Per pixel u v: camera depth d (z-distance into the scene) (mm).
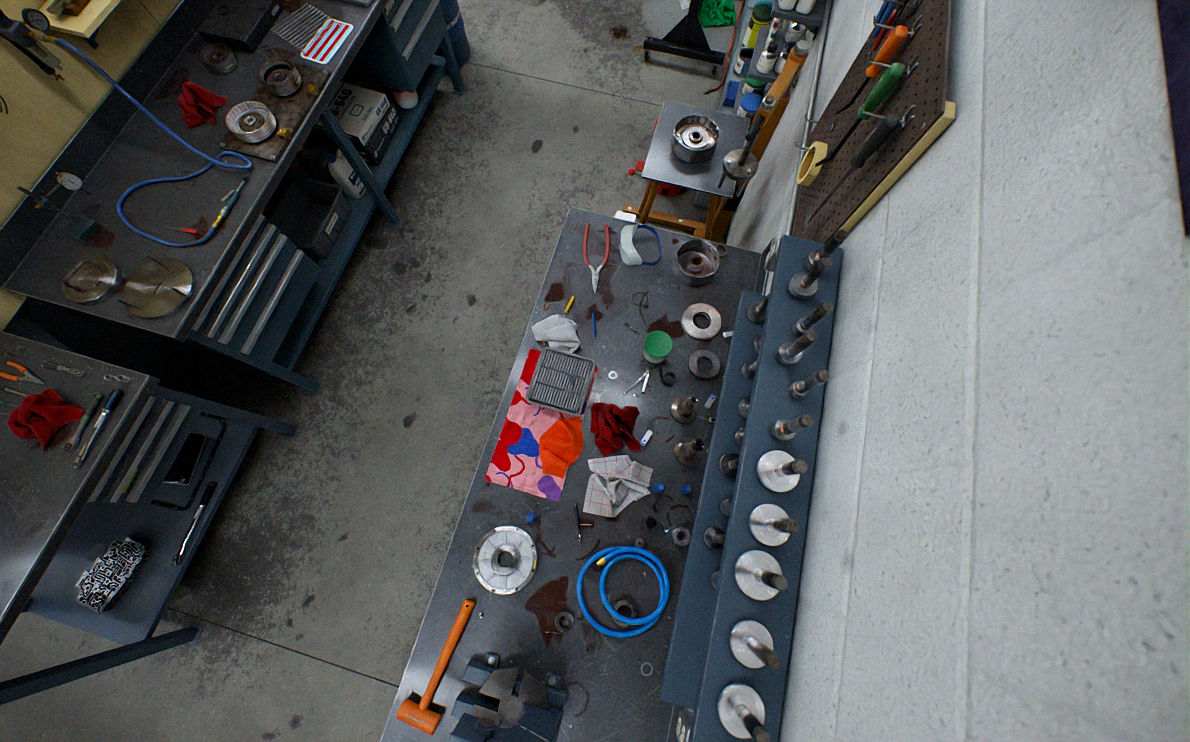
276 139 1767
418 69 2490
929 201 684
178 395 1642
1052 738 334
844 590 630
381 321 2505
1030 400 427
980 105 627
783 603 740
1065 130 472
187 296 1560
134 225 1661
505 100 2992
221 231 1656
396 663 2005
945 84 687
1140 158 386
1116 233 390
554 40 3160
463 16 3226
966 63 687
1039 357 430
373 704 1958
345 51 1930
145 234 1633
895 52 899
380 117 2509
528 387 1481
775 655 629
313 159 2361
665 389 1482
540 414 1453
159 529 1963
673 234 1662
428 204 2741
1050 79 511
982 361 497
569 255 1633
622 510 1366
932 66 735
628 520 1358
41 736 1916
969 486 471
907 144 747
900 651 500
